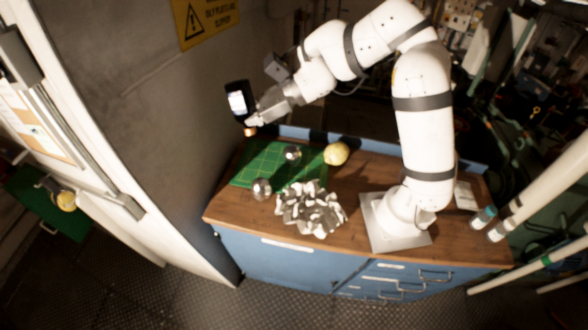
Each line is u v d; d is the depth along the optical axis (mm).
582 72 2337
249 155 729
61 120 267
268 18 859
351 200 613
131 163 340
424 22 241
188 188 555
